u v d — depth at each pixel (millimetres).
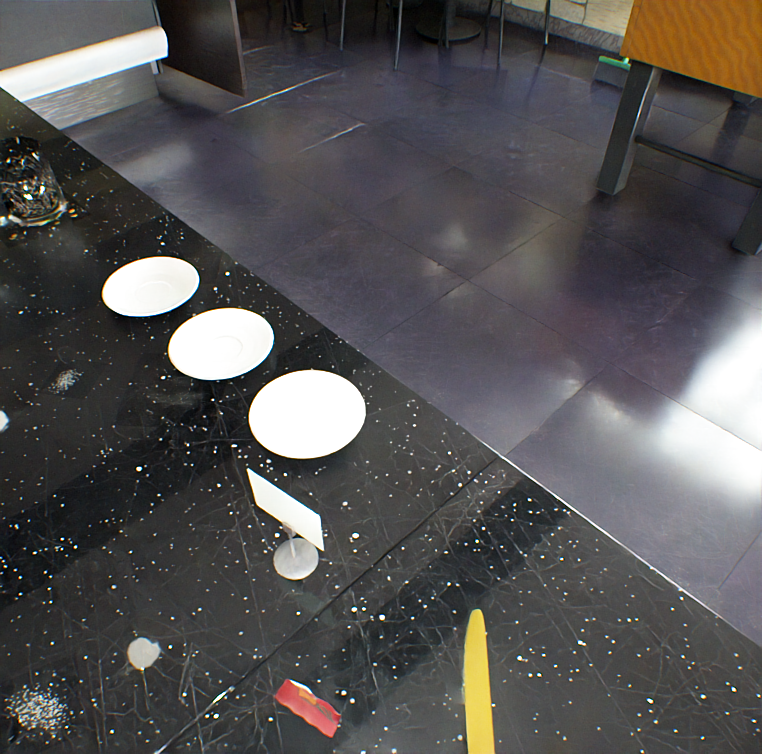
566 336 2069
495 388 1919
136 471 594
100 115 3228
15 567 530
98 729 446
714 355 1998
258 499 494
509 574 519
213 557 533
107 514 563
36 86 2820
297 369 681
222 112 3230
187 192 2712
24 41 2741
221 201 2659
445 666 470
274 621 496
